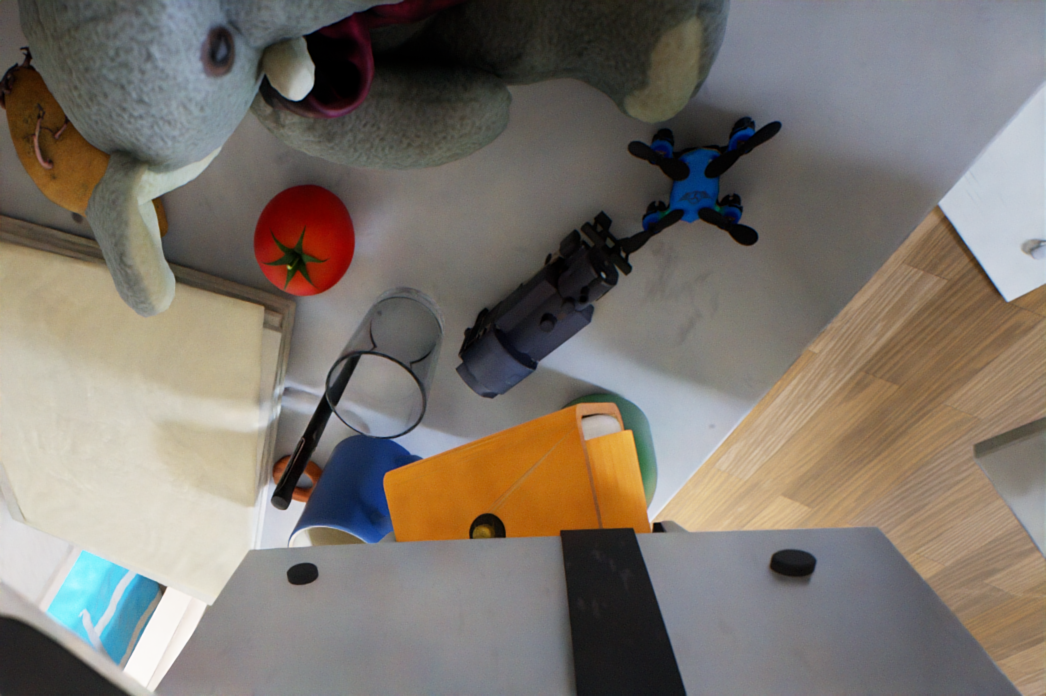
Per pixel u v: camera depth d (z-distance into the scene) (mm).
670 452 398
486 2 231
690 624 91
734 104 249
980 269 719
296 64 186
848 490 1030
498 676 93
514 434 153
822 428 974
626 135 277
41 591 1064
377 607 116
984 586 1031
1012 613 1041
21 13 193
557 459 147
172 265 449
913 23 205
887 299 796
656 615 90
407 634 107
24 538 948
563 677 89
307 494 586
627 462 145
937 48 206
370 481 484
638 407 380
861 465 986
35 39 194
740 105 249
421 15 214
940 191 237
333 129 260
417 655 102
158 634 2183
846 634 80
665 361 354
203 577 734
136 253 223
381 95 253
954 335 786
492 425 448
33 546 983
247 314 423
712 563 101
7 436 670
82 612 2085
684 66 217
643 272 322
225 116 202
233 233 415
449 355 420
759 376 334
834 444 983
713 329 327
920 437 907
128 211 213
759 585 93
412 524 181
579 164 296
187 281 446
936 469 929
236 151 368
